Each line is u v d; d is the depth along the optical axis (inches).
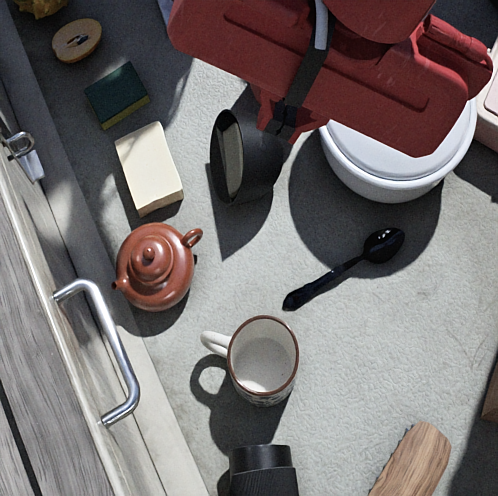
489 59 17.57
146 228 37.90
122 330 38.21
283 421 36.49
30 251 22.53
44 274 23.47
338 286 38.38
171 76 42.38
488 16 42.79
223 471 35.90
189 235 37.32
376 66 17.54
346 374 37.04
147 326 38.17
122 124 41.62
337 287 38.36
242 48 17.81
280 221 39.54
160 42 43.09
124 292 37.18
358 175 35.84
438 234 38.97
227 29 17.42
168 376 37.37
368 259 38.30
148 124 41.54
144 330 38.11
